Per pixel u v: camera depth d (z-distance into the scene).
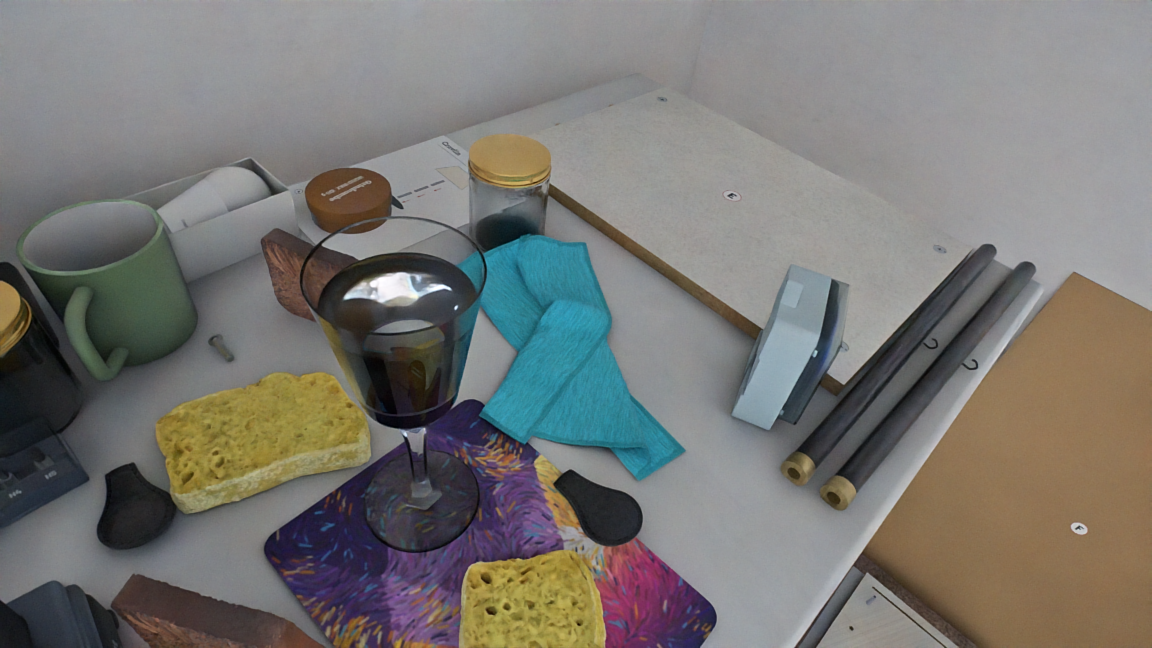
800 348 0.422
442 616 0.358
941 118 0.863
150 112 0.538
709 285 0.578
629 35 0.929
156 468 0.403
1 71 0.454
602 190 0.668
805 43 0.950
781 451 0.475
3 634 0.247
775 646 0.373
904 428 0.485
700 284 0.578
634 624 0.368
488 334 0.522
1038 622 1.022
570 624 0.343
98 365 0.400
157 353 0.456
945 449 1.031
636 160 0.721
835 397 0.521
